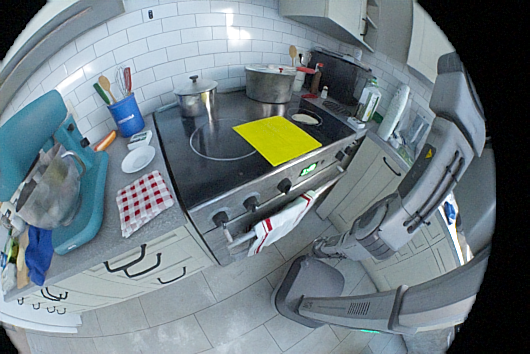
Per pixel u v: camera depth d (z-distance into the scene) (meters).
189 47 0.466
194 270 0.856
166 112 0.597
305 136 0.445
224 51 0.548
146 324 0.758
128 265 0.331
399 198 0.139
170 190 0.339
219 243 0.525
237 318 0.830
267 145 0.414
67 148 0.261
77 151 0.294
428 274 0.276
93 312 0.709
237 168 0.365
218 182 0.341
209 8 0.329
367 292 0.787
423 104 0.321
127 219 0.281
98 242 0.258
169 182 0.353
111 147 0.481
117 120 0.433
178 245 0.481
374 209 0.194
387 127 0.446
